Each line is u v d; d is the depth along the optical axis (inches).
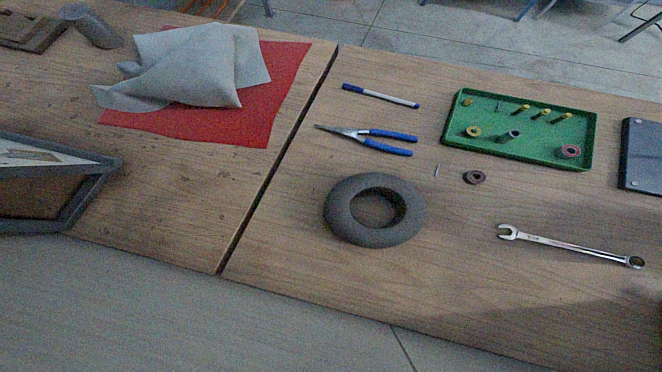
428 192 12.67
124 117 14.08
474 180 12.40
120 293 7.68
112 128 13.93
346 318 10.34
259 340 6.96
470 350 10.21
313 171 13.06
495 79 14.81
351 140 13.61
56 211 12.48
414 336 10.22
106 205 12.56
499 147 13.30
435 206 12.44
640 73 56.50
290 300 10.84
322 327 8.86
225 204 12.54
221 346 6.24
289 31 61.02
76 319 5.88
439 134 13.69
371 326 10.14
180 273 10.80
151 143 13.63
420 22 61.68
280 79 14.83
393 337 9.56
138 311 6.90
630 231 12.00
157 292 8.38
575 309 10.97
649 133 13.20
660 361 10.35
